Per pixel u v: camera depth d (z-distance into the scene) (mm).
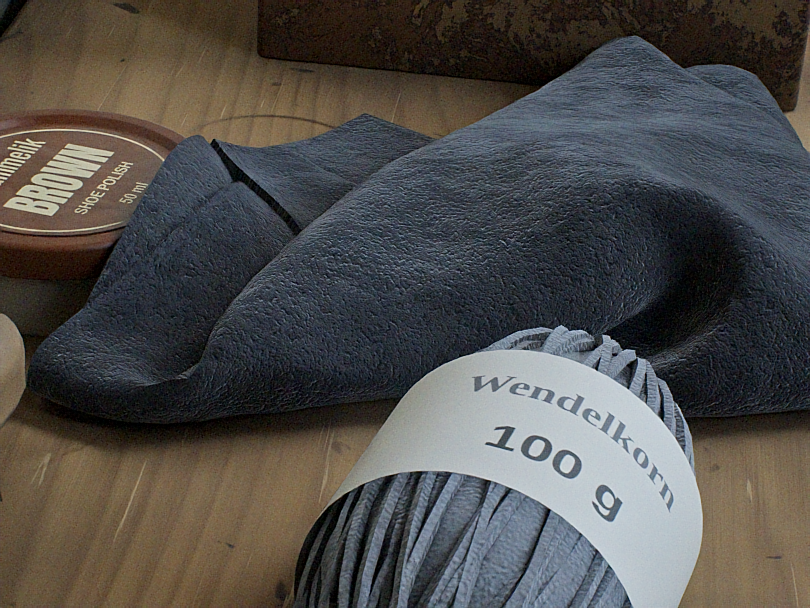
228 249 534
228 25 713
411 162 555
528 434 388
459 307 510
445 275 514
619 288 518
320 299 505
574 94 619
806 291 515
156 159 567
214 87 670
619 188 523
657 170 542
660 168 548
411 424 399
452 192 541
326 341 501
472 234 525
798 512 489
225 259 532
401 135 641
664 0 666
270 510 478
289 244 519
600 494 383
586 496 381
